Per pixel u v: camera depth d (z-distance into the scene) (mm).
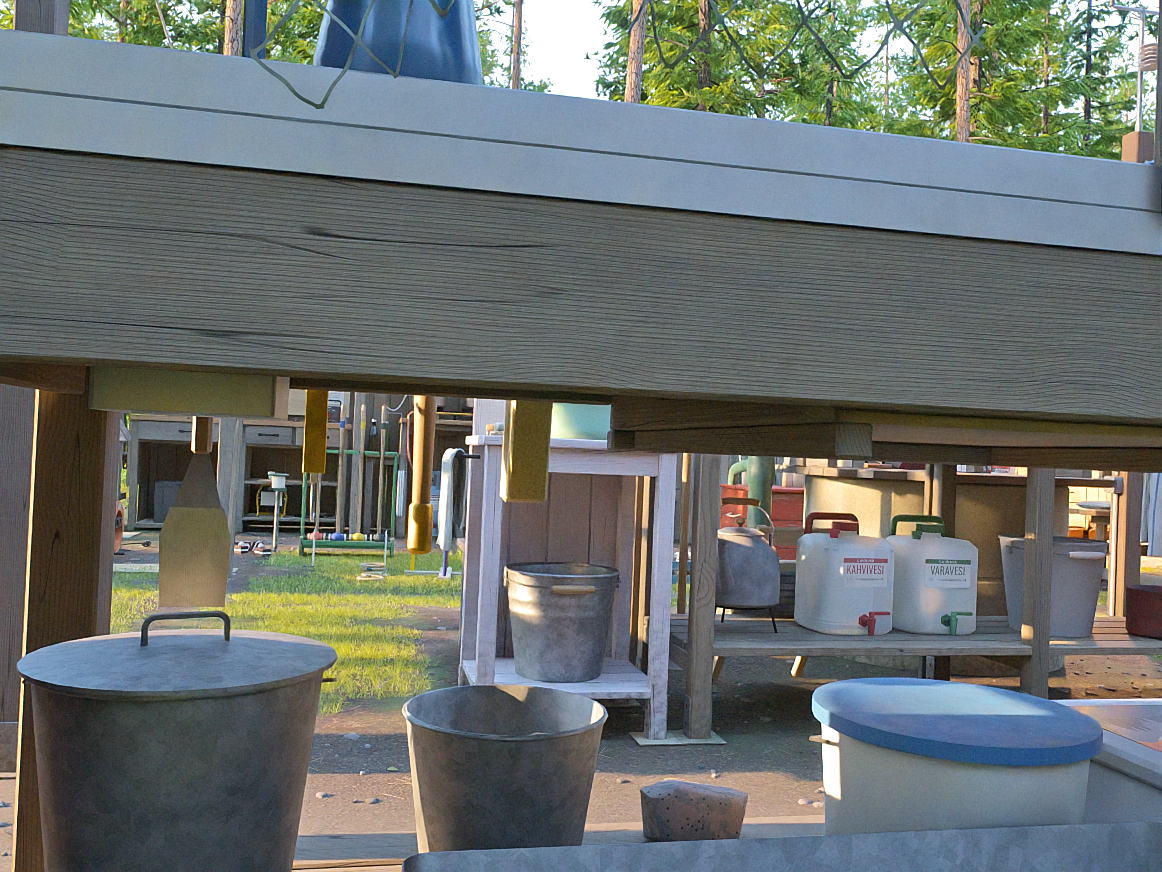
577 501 2731
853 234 675
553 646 2397
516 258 626
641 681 2463
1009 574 2850
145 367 586
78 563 1058
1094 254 714
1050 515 2592
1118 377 718
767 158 660
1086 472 3649
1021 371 701
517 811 997
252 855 838
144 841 792
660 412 1035
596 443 2328
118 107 576
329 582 4766
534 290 628
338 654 3136
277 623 3673
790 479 5604
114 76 576
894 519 2870
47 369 931
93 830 793
